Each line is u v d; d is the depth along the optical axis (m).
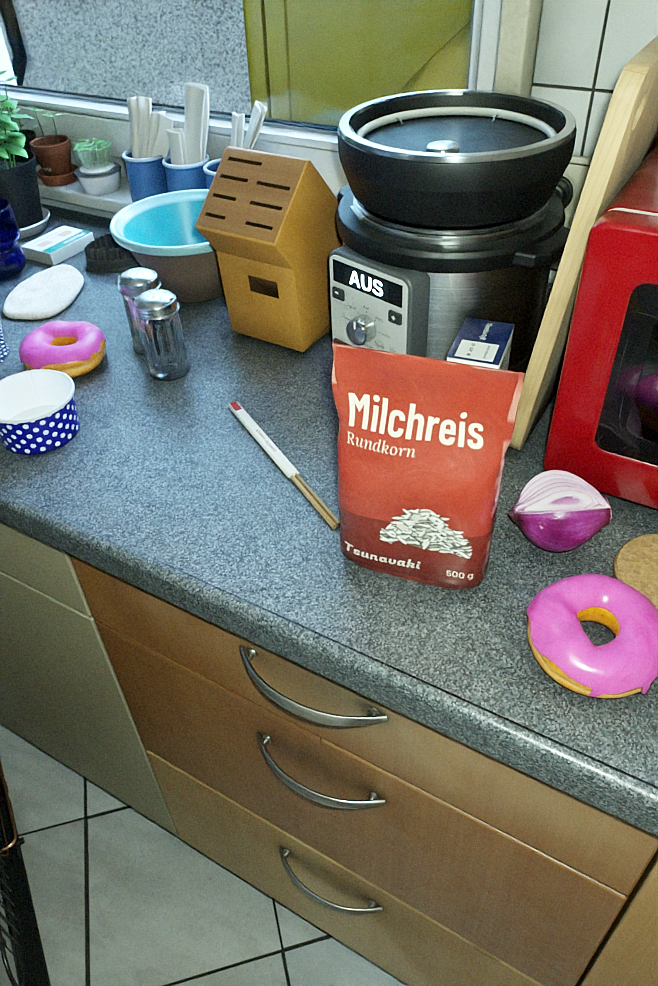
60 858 1.307
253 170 0.807
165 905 1.242
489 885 0.723
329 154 1.048
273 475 0.741
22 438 0.765
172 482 0.739
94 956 1.189
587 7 0.743
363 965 1.164
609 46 0.753
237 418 0.817
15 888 1.227
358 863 0.870
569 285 0.610
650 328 0.571
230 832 1.058
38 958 1.148
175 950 1.190
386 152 0.653
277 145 1.082
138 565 0.662
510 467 0.736
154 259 0.955
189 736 0.909
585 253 0.561
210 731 0.863
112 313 1.014
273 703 0.730
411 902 0.857
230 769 0.904
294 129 1.072
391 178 0.663
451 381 0.514
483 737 0.537
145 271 0.877
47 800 1.388
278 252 0.793
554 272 0.923
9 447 0.782
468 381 0.511
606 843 0.571
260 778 0.870
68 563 0.786
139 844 1.320
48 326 0.912
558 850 0.615
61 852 1.315
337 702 0.660
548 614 0.551
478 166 0.635
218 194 0.822
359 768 0.717
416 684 0.553
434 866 0.763
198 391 0.861
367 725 0.657
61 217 1.288
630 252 0.541
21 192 1.181
